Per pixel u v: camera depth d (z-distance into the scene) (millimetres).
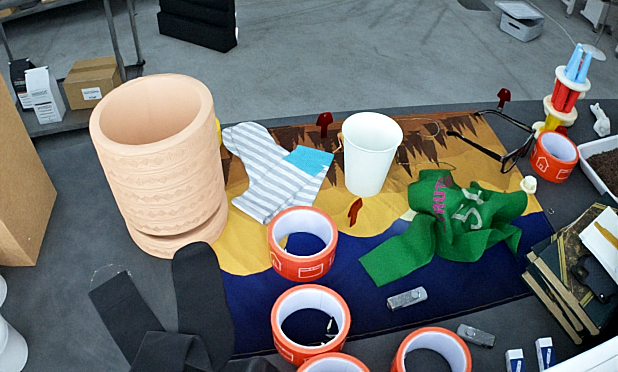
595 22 3315
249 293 597
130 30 2950
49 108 1954
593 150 785
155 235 647
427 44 2841
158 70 2569
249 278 613
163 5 2740
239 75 2520
